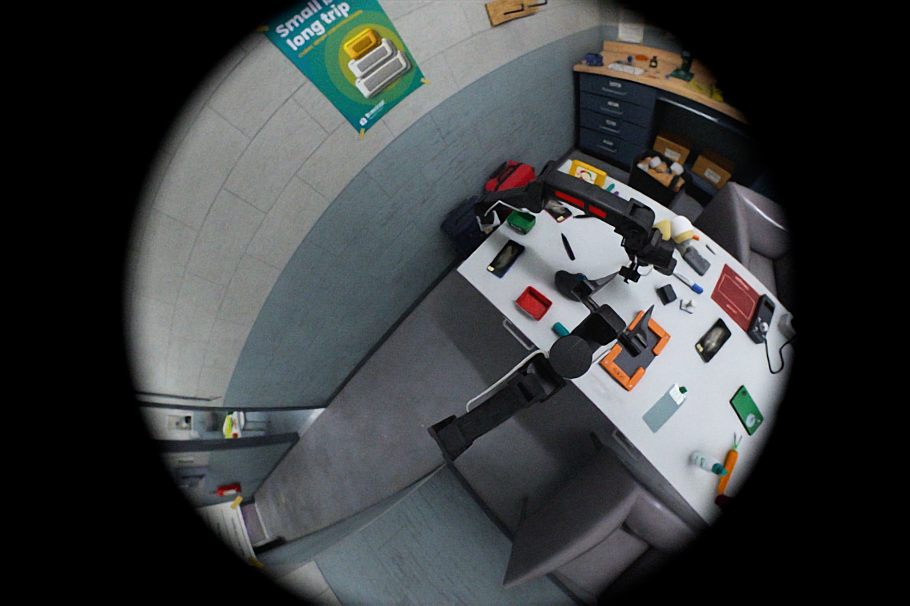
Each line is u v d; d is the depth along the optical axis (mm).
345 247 1033
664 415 373
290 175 623
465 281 1711
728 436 251
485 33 581
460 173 1180
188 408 691
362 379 1823
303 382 1446
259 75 303
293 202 702
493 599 433
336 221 904
